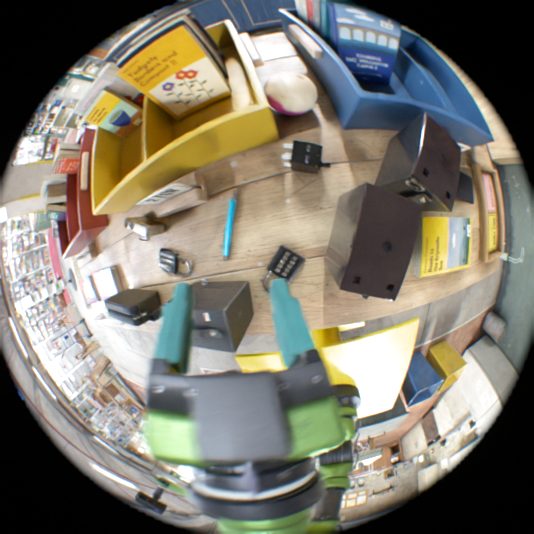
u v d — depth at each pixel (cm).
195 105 22.4
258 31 46.2
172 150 18.9
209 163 28.3
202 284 33.9
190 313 13.1
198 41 7.4
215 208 30.9
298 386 6.7
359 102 13.1
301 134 24.1
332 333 66.3
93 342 257.2
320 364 7.7
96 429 182.9
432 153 10.4
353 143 22.7
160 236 35.2
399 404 68.7
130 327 49.8
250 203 29.5
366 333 112.2
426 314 97.1
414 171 12.1
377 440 176.0
